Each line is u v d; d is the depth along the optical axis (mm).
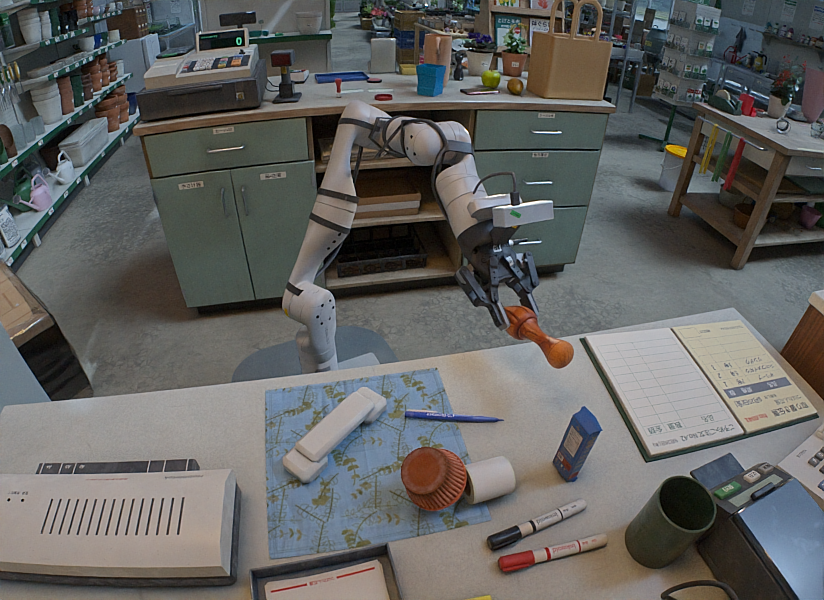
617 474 577
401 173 1996
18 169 2340
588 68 1627
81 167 2990
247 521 508
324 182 980
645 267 2327
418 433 626
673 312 2031
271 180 1570
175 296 1989
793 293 2211
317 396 670
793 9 3985
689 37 3334
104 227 2492
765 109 4895
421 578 468
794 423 632
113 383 1558
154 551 398
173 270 2151
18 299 1214
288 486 550
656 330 798
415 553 492
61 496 425
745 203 2496
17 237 2119
